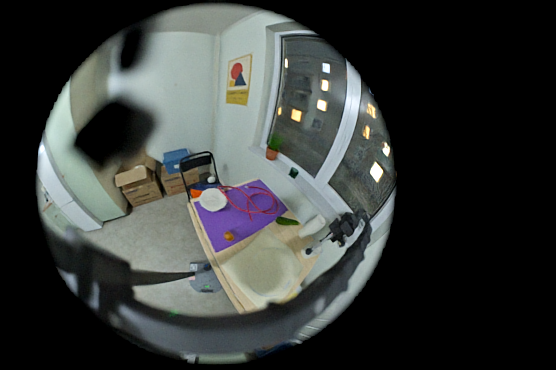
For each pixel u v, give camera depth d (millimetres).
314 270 411
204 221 548
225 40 426
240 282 305
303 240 434
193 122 1341
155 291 577
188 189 1099
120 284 51
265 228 521
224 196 595
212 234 494
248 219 565
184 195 1614
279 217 515
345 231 141
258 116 730
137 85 631
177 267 846
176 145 1463
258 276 317
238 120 973
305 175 606
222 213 591
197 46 517
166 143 1365
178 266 856
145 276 134
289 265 329
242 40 315
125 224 1100
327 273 57
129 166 1219
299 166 655
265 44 229
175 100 1015
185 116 1230
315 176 543
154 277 165
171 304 503
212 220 555
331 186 418
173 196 1584
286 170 681
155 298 510
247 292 268
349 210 265
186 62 675
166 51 446
